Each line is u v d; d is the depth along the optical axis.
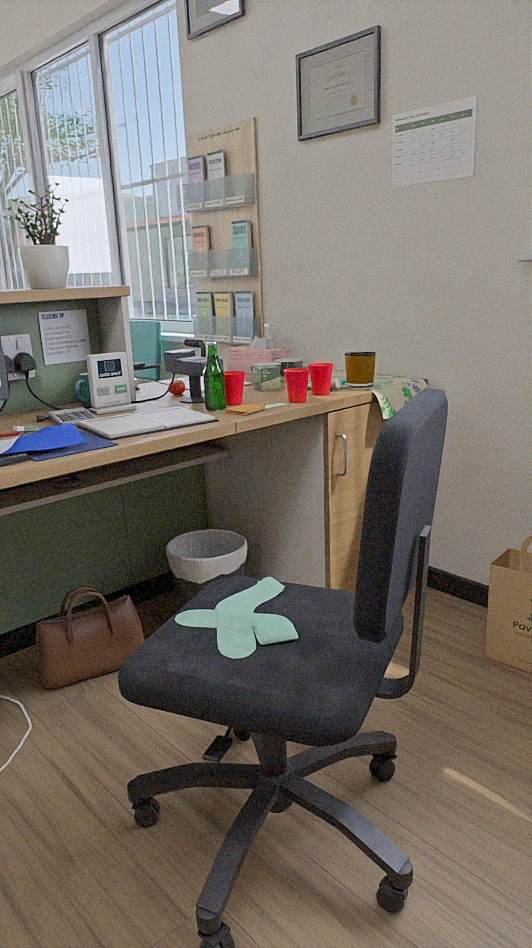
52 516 2.115
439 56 1.990
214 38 2.648
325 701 1.066
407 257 2.220
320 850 1.355
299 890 1.269
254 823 1.248
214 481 2.453
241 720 1.077
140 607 2.378
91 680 1.959
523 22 1.799
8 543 2.036
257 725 1.067
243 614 1.329
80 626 1.930
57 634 1.895
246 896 1.261
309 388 2.136
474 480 2.217
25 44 3.714
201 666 1.170
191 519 2.488
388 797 1.482
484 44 1.886
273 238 2.649
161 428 1.663
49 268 1.918
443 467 2.296
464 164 2.004
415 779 1.531
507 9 1.821
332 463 2.020
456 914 1.210
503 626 1.925
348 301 2.442
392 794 1.490
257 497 2.289
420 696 1.825
